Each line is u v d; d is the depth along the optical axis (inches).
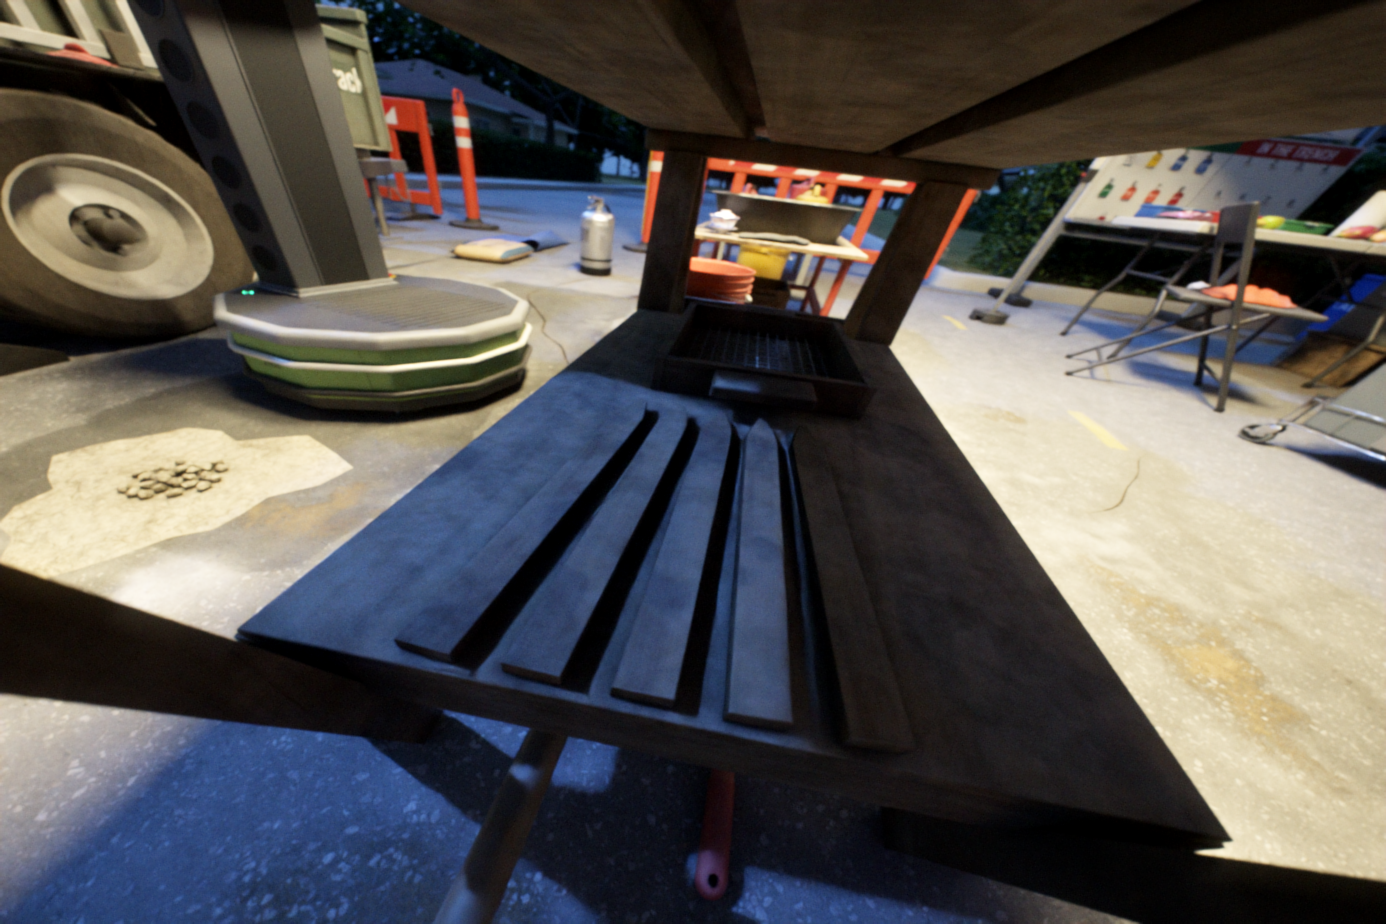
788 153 37.73
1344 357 83.10
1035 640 14.46
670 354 28.86
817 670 12.70
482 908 11.18
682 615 13.03
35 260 38.92
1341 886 6.84
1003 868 12.35
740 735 10.97
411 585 13.68
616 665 12.17
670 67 16.68
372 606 12.91
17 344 42.84
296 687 10.71
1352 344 90.14
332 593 13.14
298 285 40.09
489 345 41.36
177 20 28.18
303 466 33.75
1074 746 11.62
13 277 37.73
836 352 35.10
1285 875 7.41
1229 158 111.43
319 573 13.69
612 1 10.96
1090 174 88.27
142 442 34.14
